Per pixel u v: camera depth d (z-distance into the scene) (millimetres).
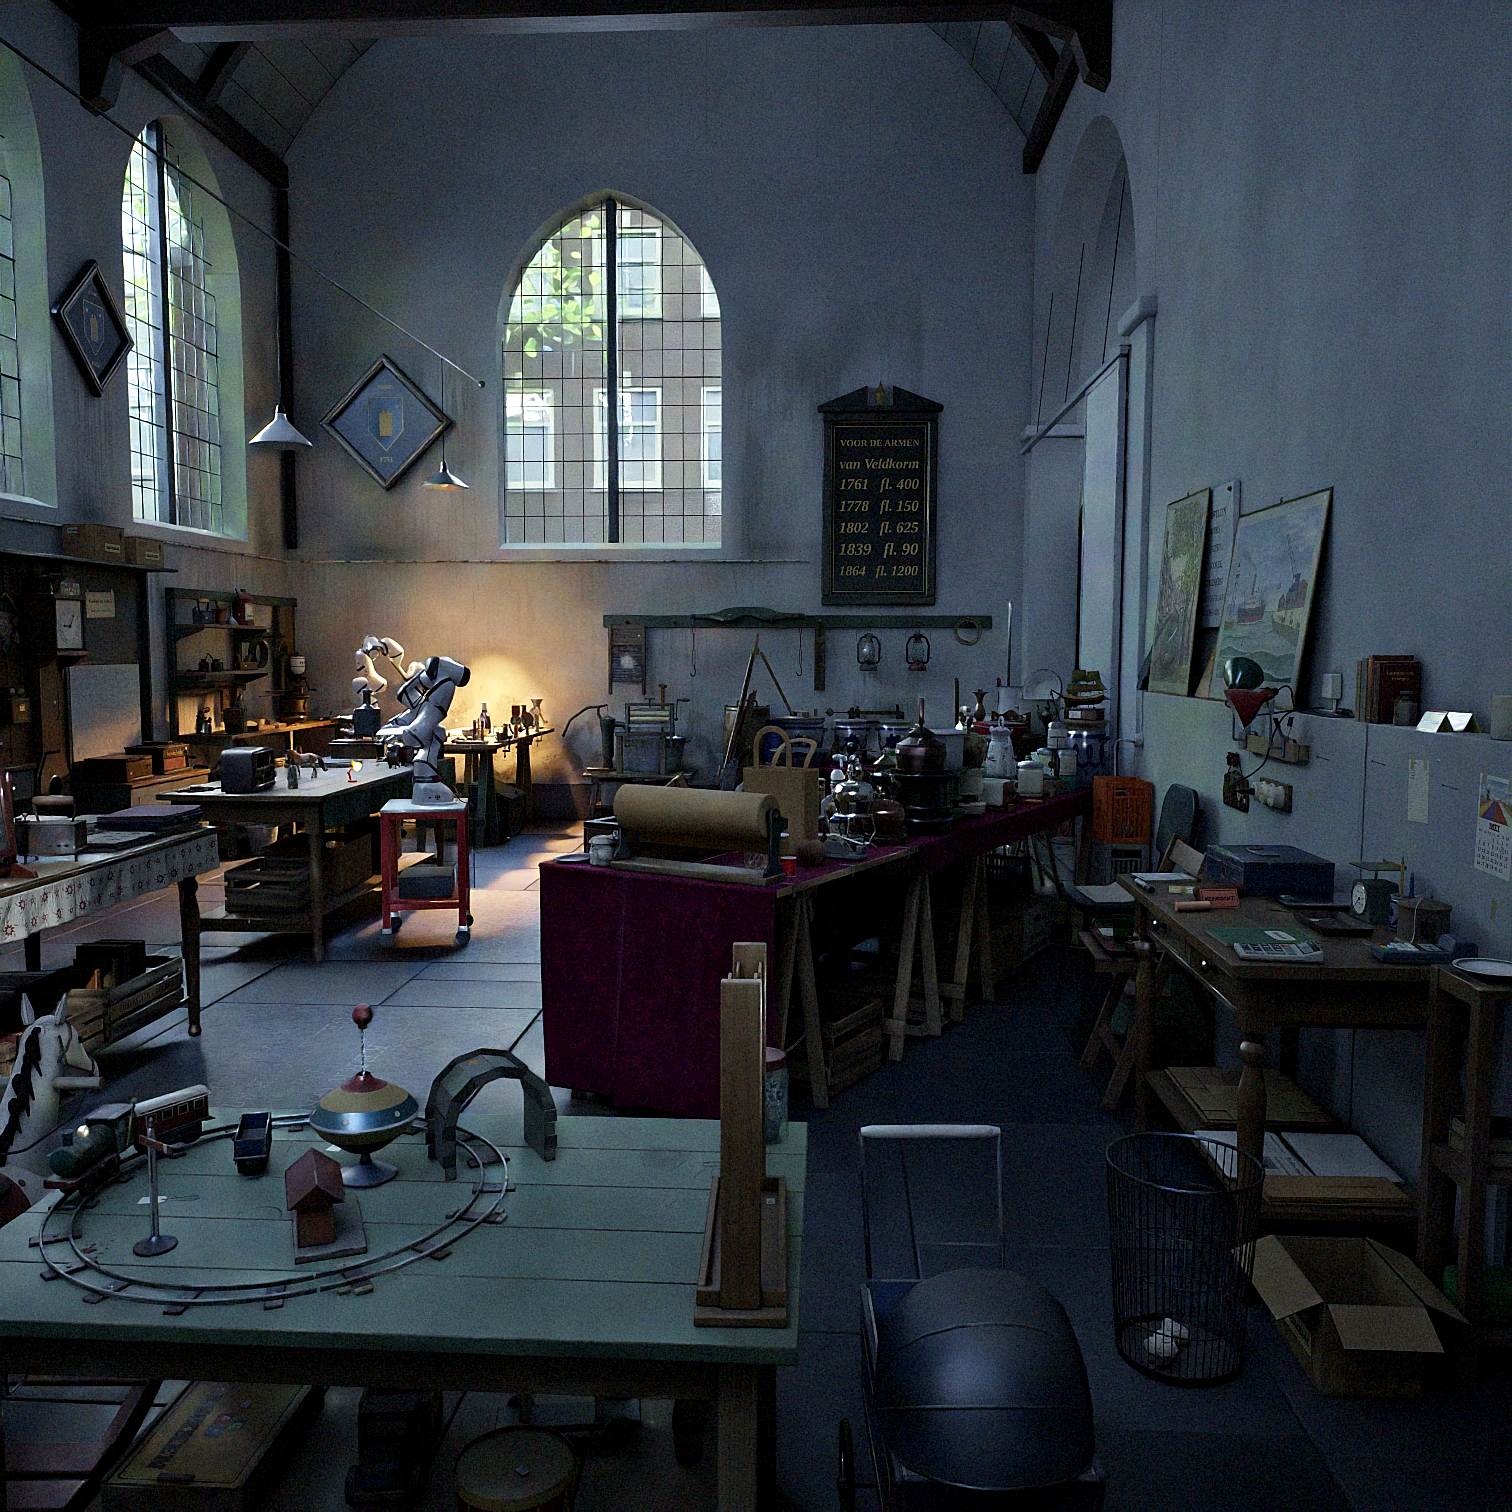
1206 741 4815
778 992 3670
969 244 9862
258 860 6201
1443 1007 2561
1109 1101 3917
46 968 5609
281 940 6154
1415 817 3090
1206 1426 2331
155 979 4349
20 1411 2366
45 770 7003
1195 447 5414
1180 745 5173
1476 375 3053
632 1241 1715
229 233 9404
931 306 9919
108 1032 4086
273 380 10112
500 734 8752
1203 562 5197
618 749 9769
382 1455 1785
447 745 8563
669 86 9901
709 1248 1624
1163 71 5990
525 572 10287
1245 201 4780
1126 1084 4154
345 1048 4503
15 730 6843
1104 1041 4180
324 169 10116
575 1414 1952
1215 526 5038
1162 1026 4202
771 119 9875
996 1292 1703
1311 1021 2716
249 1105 3943
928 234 9875
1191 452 5474
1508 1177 2417
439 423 10181
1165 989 4410
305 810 5672
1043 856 8688
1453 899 2901
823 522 10059
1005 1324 1649
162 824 4337
